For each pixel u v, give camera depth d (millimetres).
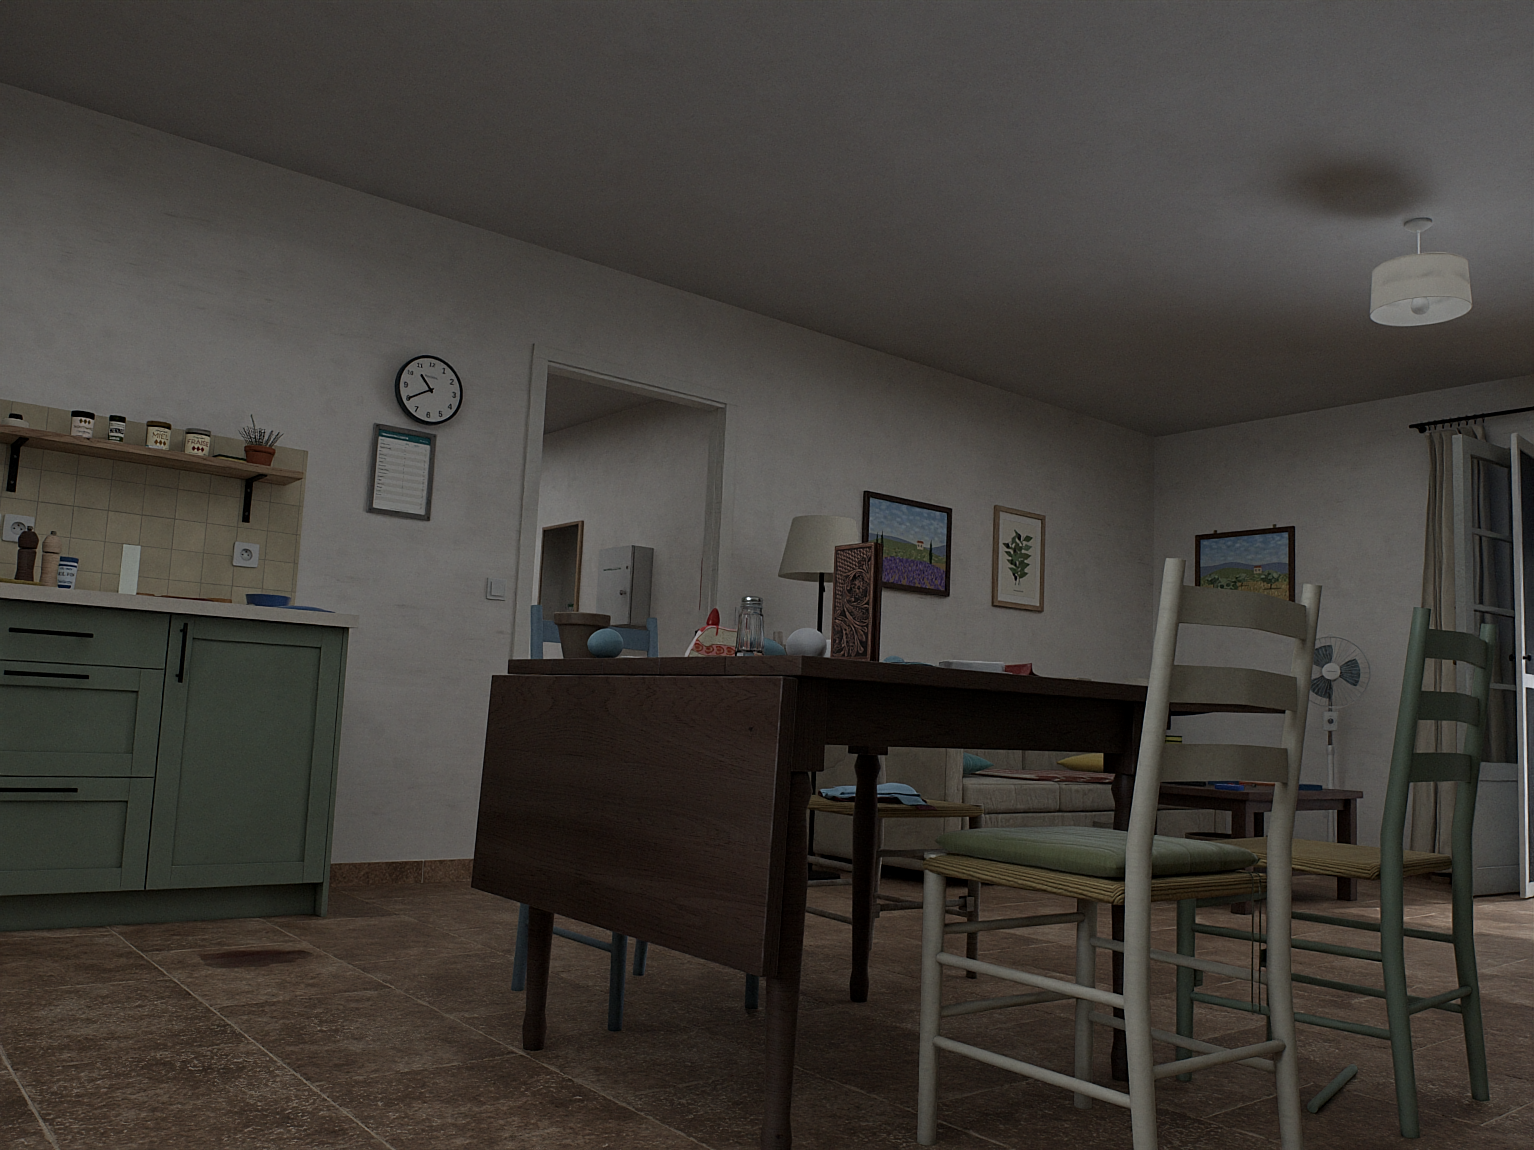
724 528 5419
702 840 1836
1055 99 3583
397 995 2728
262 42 3463
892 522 6083
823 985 3047
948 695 2063
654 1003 2774
